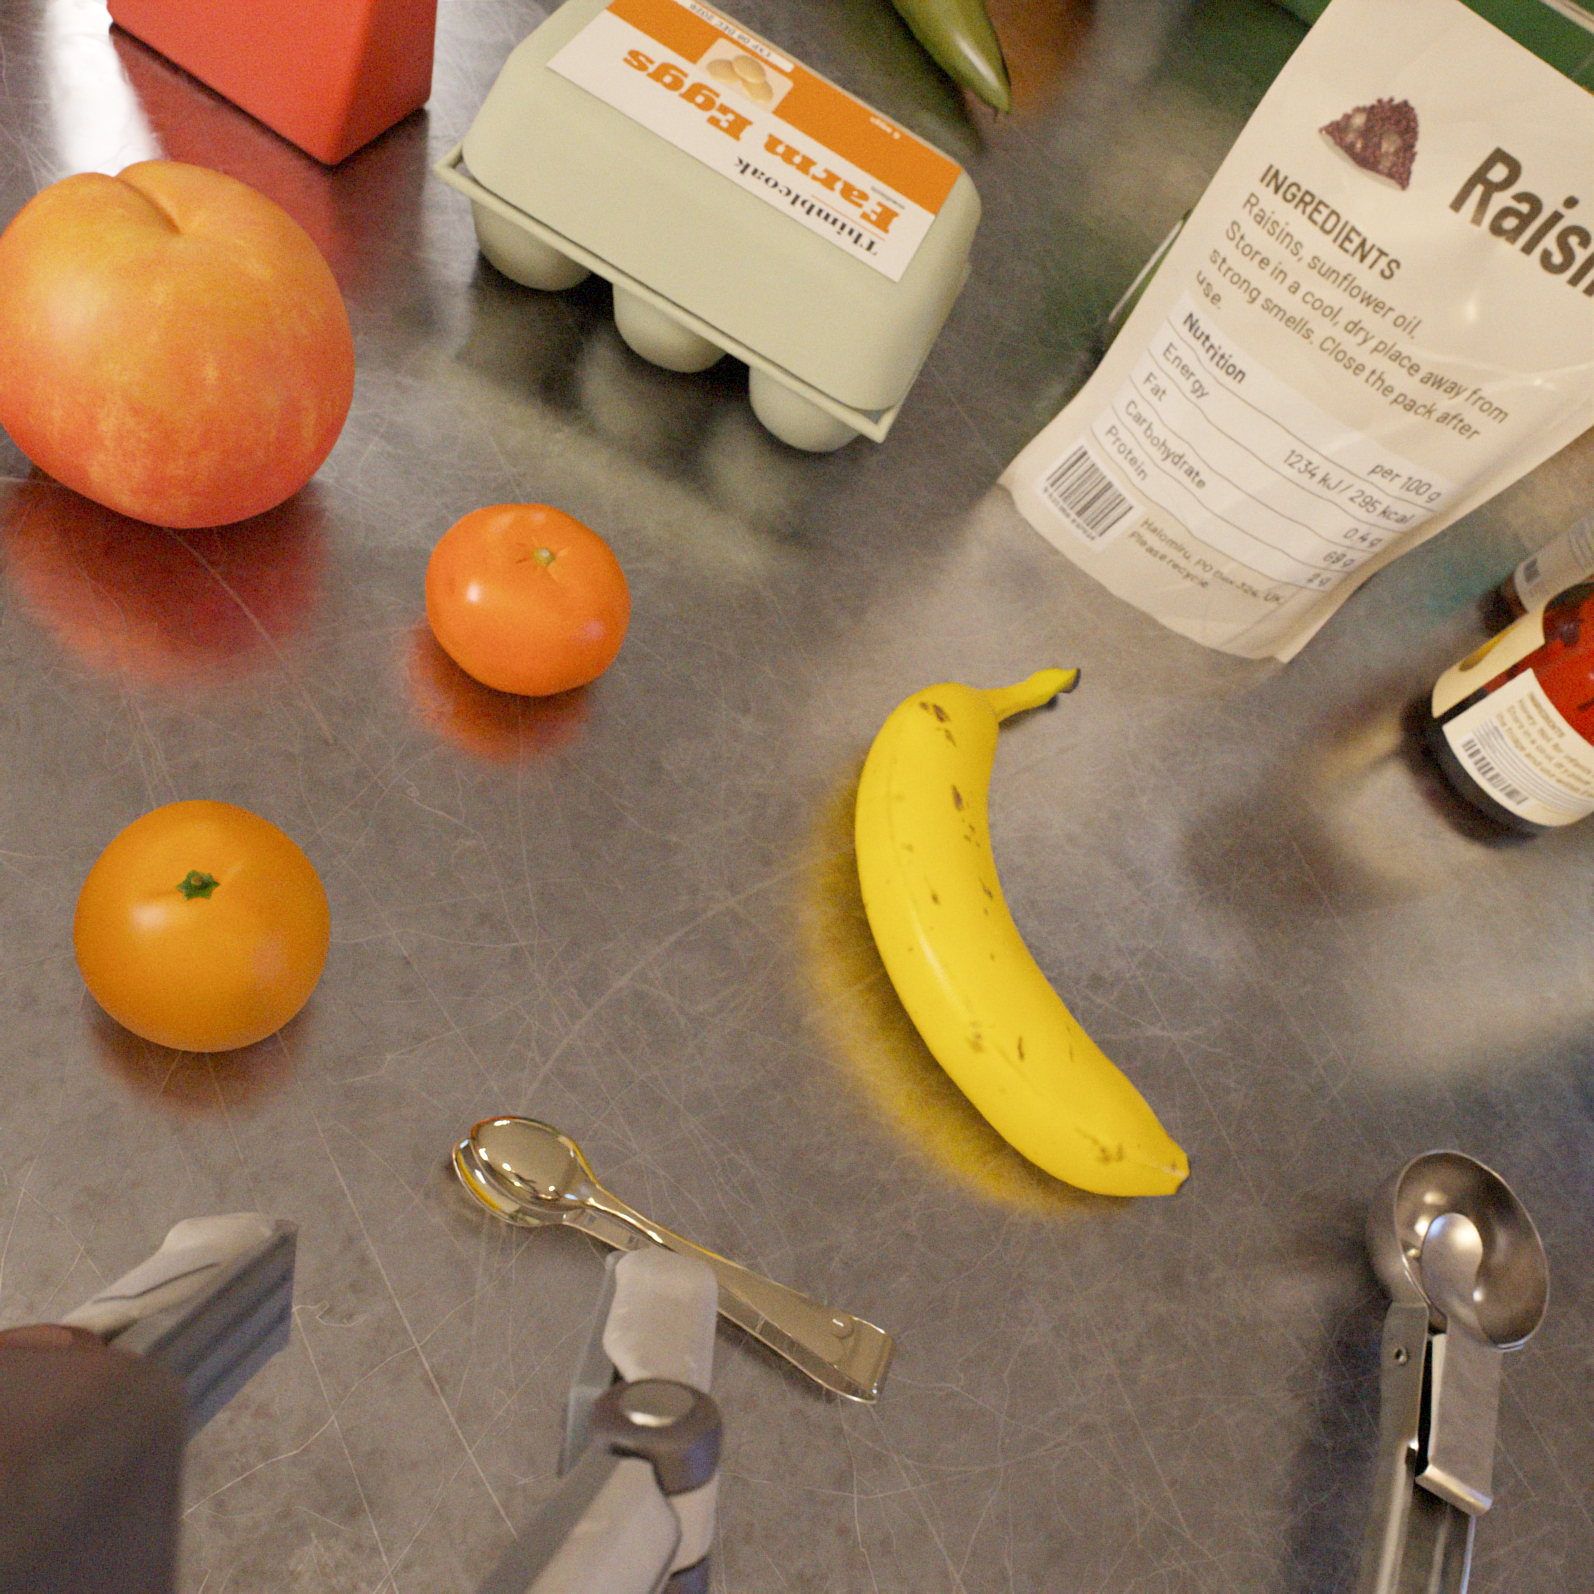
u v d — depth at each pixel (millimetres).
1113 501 446
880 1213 329
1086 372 528
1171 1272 351
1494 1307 368
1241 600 454
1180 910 412
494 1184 276
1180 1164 347
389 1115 297
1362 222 362
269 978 261
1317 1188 382
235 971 256
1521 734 460
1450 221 356
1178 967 401
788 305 396
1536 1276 366
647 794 361
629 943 338
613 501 406
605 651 347
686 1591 116
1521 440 389
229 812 269
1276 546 429
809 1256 317
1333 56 344
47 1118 272
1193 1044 390
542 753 355
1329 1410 349
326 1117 292
